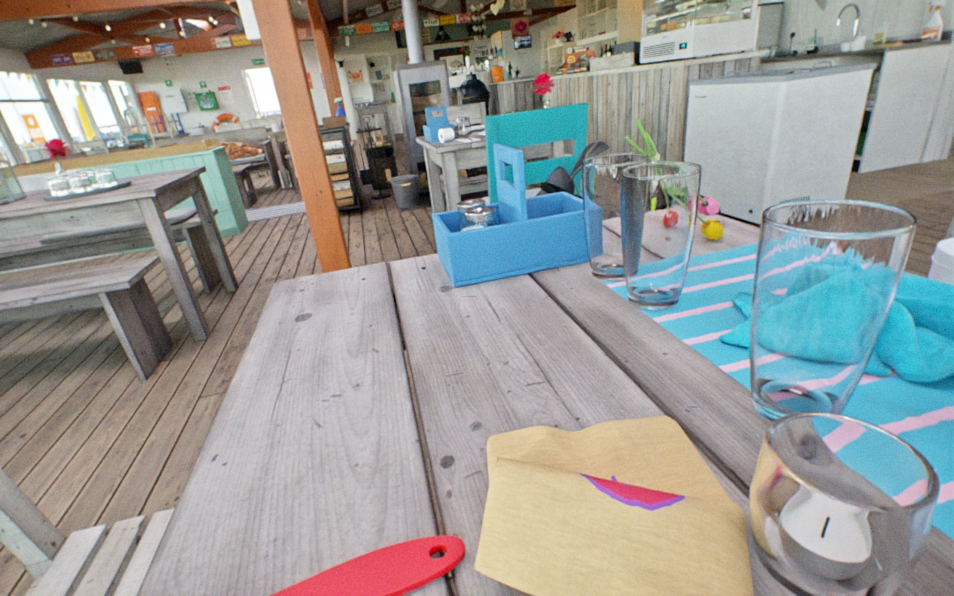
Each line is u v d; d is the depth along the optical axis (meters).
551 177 1.774
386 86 12.859
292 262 3.374
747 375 0.394
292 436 0.392
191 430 1.686
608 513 0.241
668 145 3.508
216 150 4.104
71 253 2.866
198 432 1.670
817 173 2.761
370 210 4.630
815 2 4.425
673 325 0.483
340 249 2.002
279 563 0.284
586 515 0.240
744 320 0.476
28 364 2.345
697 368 0.413
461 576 0.264
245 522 0.316
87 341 2.519
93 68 9.902
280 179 6.639
